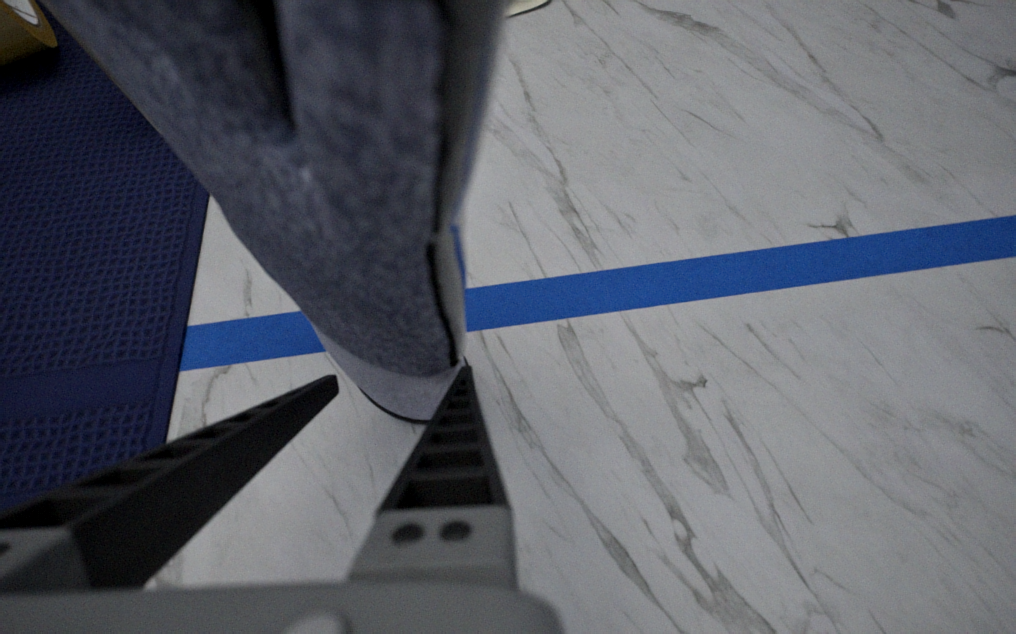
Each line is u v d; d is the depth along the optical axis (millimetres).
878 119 275
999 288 227
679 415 204
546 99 289
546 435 202
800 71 294
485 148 273
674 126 277
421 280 75
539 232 247
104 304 232
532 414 206
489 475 78
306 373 216
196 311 232
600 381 211
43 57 314
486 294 232
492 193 259
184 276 238
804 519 185
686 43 308
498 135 277
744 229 245
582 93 291
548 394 209
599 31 316
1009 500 187
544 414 206
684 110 282
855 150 266
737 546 182
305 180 63
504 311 227
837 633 169
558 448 199
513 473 195
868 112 278
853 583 176
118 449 201
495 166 267
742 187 256
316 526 189
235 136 65
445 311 89
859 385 208
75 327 227
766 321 222
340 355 156
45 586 66
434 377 144
